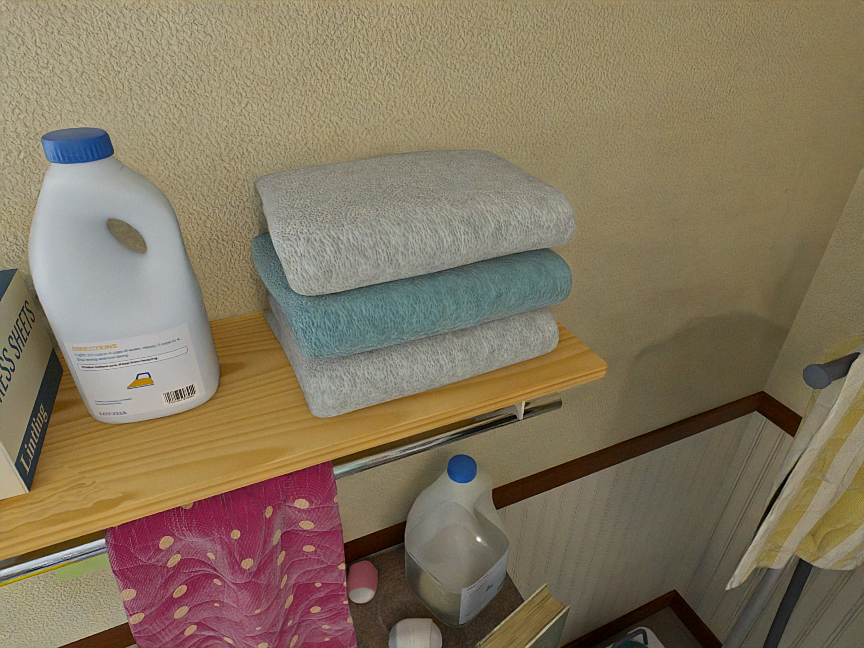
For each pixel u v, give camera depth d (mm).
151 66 500
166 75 509
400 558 1001
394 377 494
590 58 688
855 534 691
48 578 737
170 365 472
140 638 537
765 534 634
